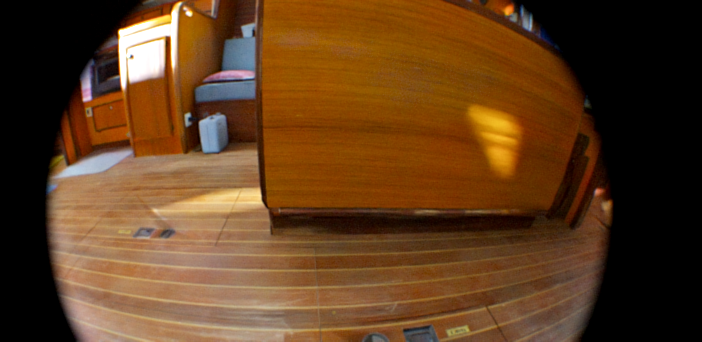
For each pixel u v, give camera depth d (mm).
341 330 495
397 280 630
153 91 1185
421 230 815
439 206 705
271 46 444
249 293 563
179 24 1009
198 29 1284
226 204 918
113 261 578
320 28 432
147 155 1412
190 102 1414
